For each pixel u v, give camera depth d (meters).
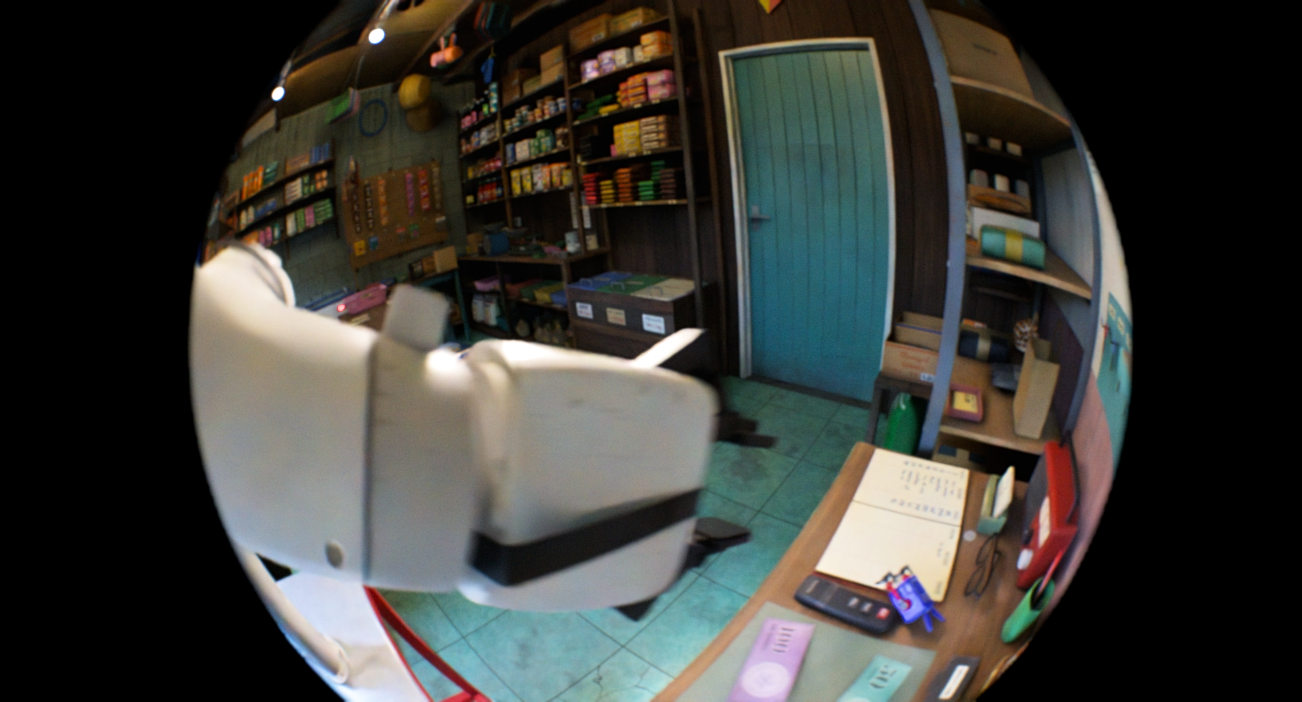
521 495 0.097
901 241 1.782
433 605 1.169
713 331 2.633
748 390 2.582
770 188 2.230
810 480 1.753
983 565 0.373
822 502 0.635
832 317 2.264
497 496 0.098
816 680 0.334
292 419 0.057
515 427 0.104
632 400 0.142
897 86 1.452
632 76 2.316
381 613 0.512
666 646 1.070
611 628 1.148
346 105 2.138
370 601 0.425
